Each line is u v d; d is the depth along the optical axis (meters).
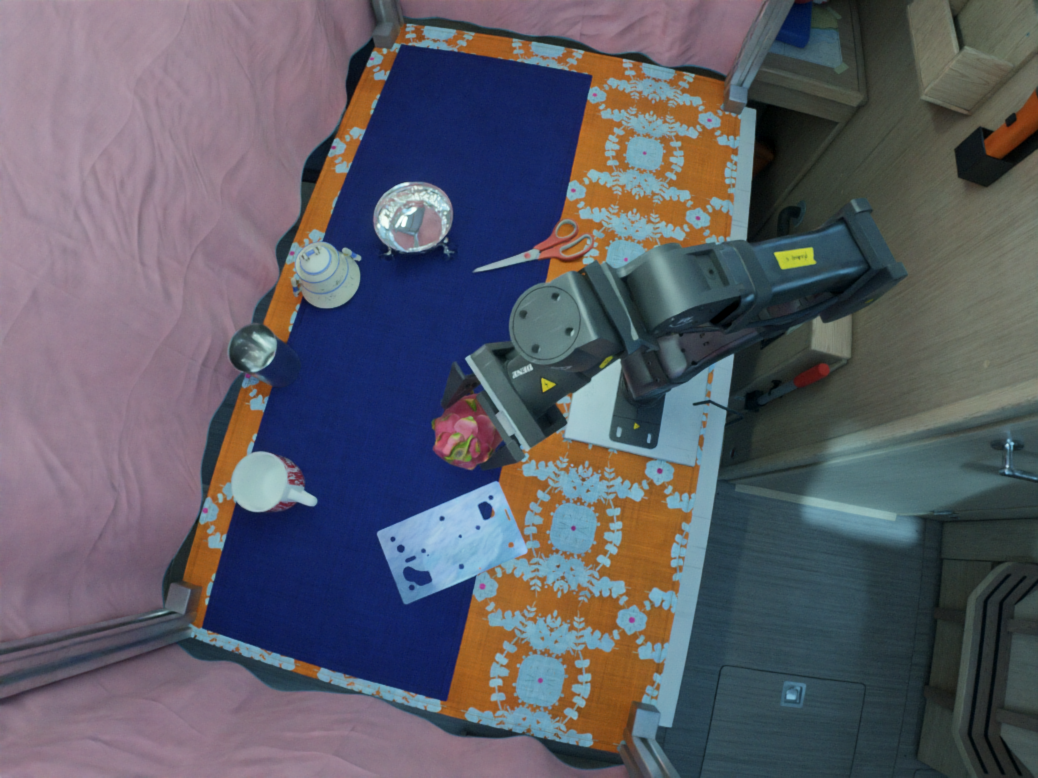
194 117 0.618
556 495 0.818
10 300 0.436
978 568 1.474
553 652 0.764
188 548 1.186
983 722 1.258
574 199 0.938
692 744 1.536
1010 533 1.380
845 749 1.518
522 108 0.984
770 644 1.605
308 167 1.512
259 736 0.573
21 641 0.472
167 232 0.632
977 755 1.197
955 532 1.614
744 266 0.423
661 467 0.828
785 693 1.578
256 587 0.783
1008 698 1.264
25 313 0.458
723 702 1.565
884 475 1.153
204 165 0.670
